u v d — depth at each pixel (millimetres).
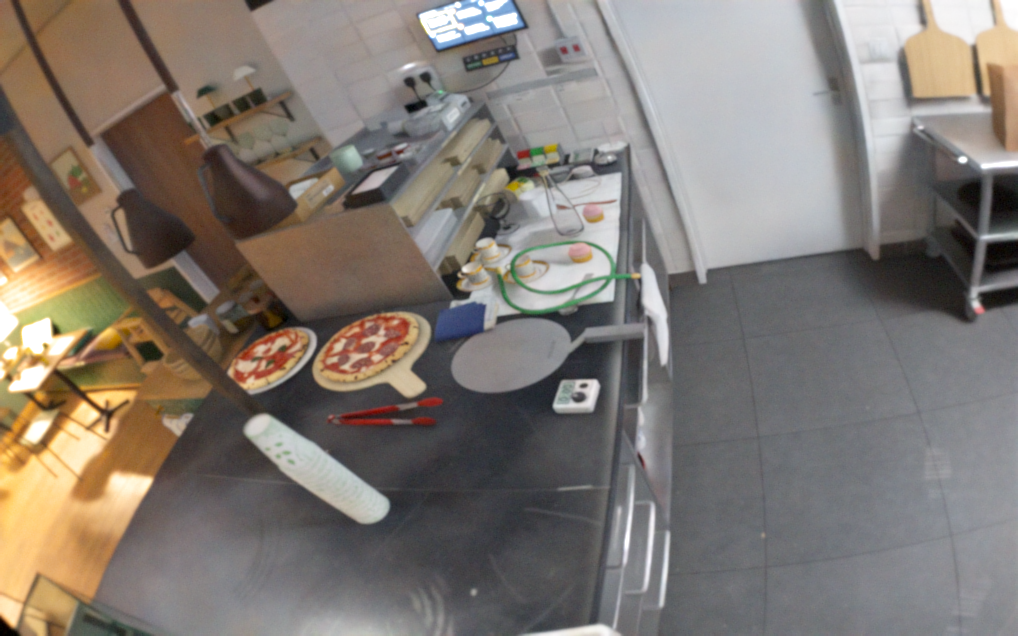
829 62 1839
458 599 768
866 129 1924
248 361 1606
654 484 1656
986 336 1765
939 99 1729
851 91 1887
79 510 2547
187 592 877
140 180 2784
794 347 2141
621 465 1029
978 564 1057
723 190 2415
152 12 1840
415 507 969
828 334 2130
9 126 487
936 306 2012
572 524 846
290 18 1897
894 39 1590
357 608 788
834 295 2307
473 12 1800
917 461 1486
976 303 1797
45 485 2902
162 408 1789
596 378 1127
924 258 2281
